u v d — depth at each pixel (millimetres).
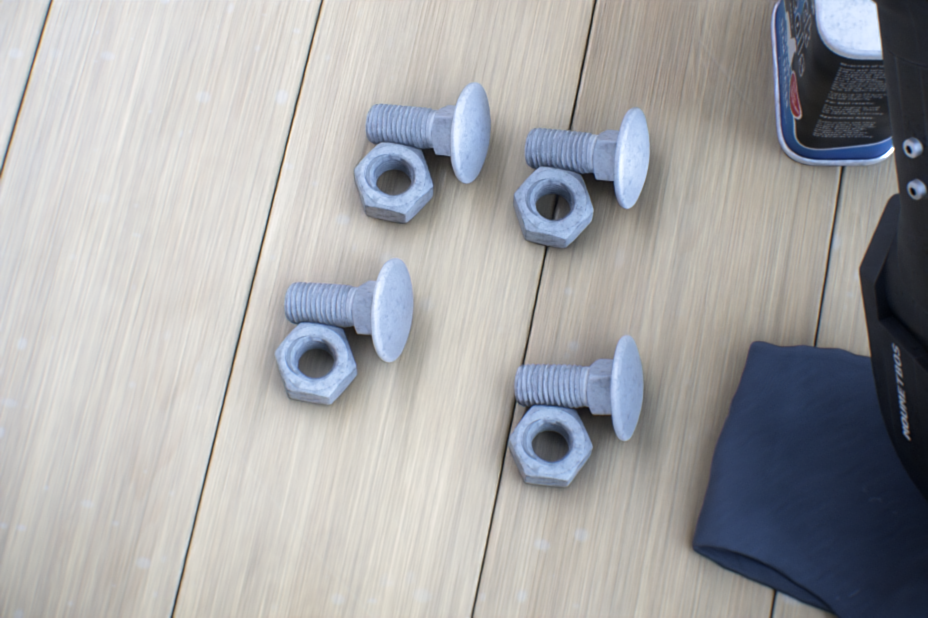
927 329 725
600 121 876
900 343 743
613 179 848
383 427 834
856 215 863
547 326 847
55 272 854
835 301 851
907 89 681
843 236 860
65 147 872
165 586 813
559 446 831
